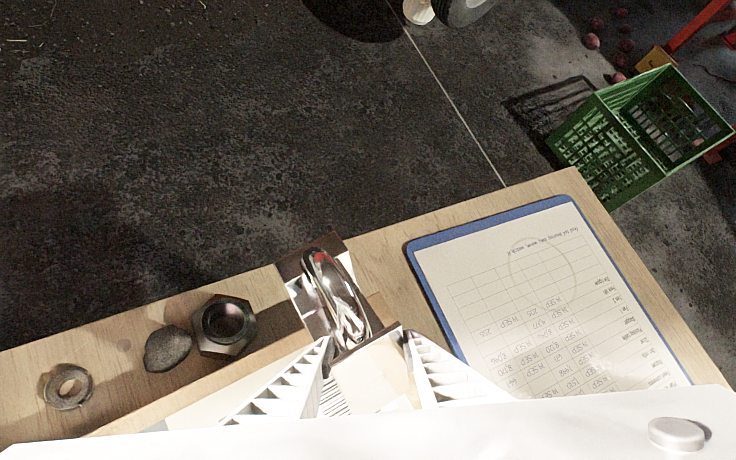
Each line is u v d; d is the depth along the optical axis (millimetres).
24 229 1184
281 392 127
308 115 1641
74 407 283
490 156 1828
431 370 134
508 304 419
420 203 1614
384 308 340
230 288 353
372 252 406
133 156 1367
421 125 1790
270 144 1535
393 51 1939
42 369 293
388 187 1603
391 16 2043
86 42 1495
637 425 64
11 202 1204
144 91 1481
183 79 1548
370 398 188
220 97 1561
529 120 2004
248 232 1368
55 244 1190
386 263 405
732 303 1865
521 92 2078
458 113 1889
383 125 1729
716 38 2953
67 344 304
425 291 400
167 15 1648
